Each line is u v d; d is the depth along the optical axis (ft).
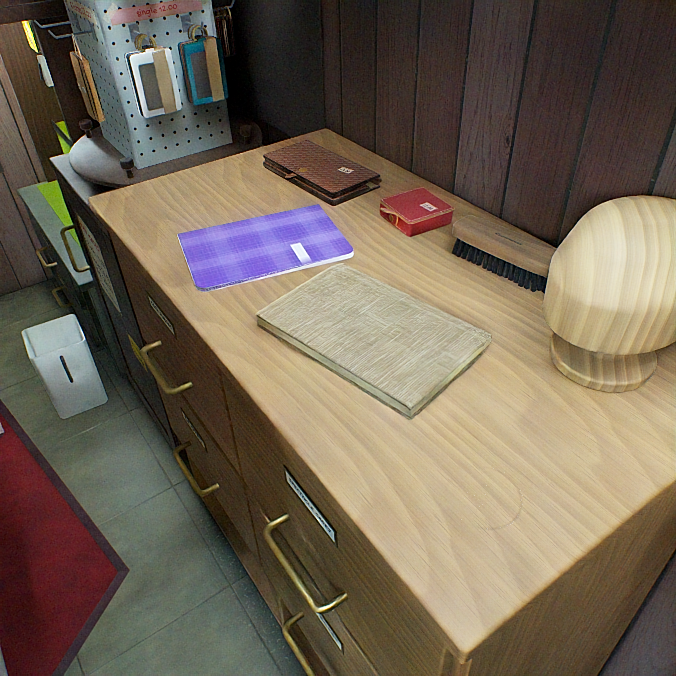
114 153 4.094
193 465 4.497
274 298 2.365
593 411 1.856
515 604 1.407
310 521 2.112
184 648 4.151
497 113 2.577
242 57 4.260
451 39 2.627
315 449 1.778
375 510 1.612
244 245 2.637
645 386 1.930
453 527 1.565
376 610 1.878
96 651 4.156
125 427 5.731
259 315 2.183
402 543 1.535
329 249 2.587
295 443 1.801
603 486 1.646
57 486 5.220
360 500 1.638
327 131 3.666
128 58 3.346
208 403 2.781
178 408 3.575
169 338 2.946
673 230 1.618
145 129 3.776
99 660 4.110
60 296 7.428
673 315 1.655
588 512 1.586
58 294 7.461
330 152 3.247
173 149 3.949
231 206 2.965
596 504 1.604
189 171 3.293
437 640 1.543
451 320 2.129
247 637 4.194
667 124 2.005
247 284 2.445
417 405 1.847
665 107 1.987
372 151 3.437
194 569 4.594
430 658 1.640
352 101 3.408
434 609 1.405
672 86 1.943
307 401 1.930
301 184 3.064
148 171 3.854
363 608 1.989
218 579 4.525
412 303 2.207
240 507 3.154
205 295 2.396
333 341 2.055
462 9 2.515
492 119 2.613
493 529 1.557
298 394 1.955
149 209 2.970
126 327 4.729
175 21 3.548
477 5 2.446
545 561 1.485
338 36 3.285
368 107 3.307
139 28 3.457
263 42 3.938
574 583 1.809
